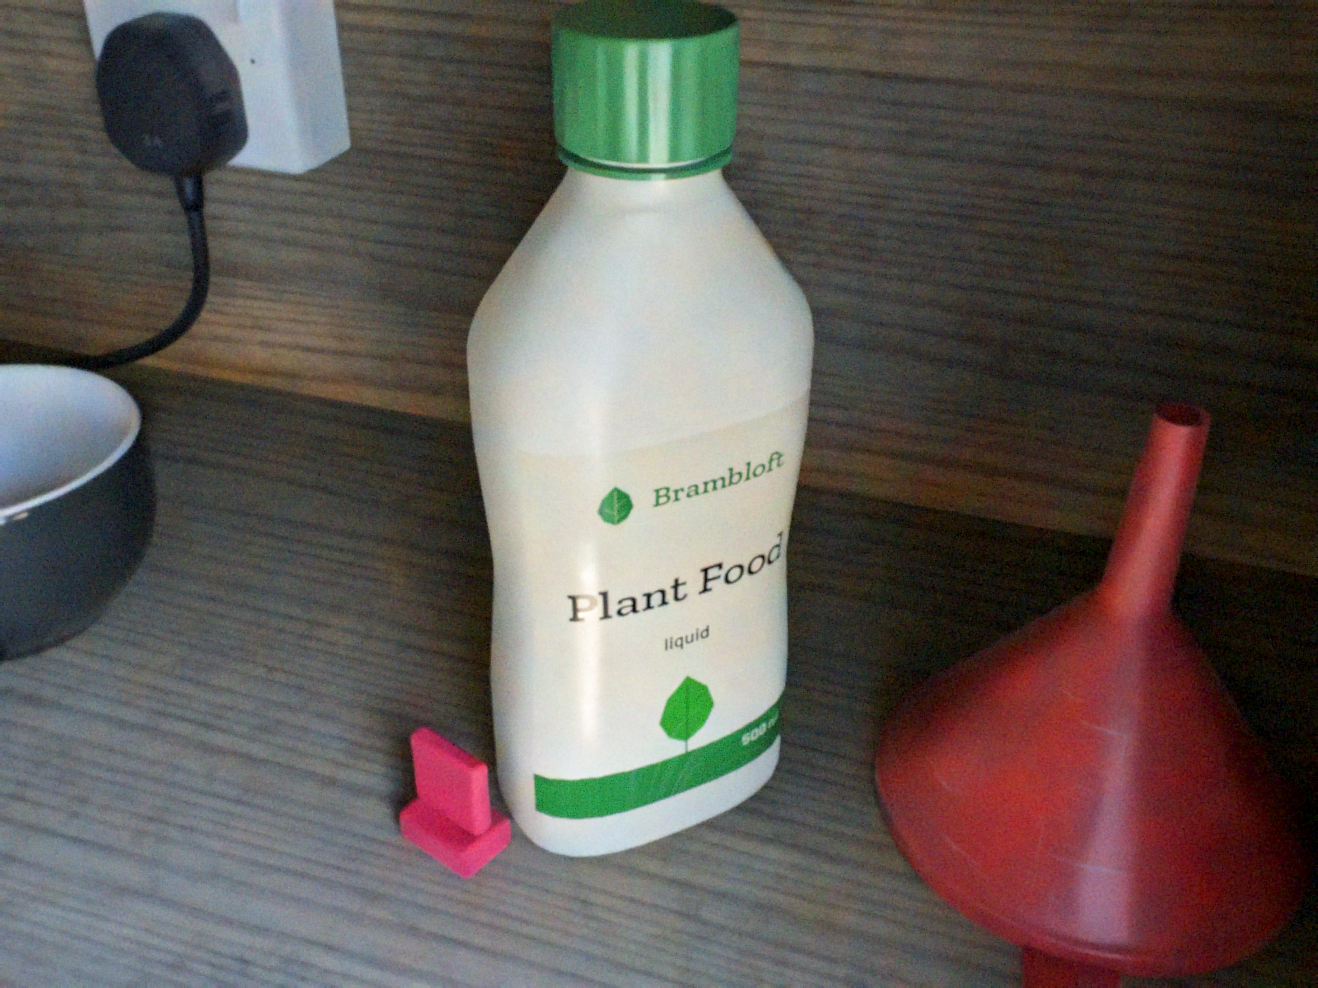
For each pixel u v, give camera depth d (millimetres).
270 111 493
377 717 392
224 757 377
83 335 636
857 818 360
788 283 289
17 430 452
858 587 450
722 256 273
